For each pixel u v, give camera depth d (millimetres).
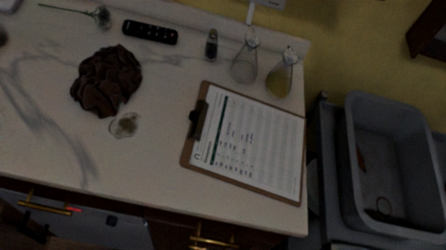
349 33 829
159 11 817
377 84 976
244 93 792
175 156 674
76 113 669
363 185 857
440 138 997
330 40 858
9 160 596
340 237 778
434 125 1109
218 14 815
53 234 1223
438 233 709
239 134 729
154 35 792
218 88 775
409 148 876
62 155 623
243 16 831
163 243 1047
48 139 631
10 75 676
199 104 732
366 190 852
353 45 861
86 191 611
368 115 886
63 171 609
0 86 659
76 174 612
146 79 747
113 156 644
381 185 870
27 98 661
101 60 708
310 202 1084
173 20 836
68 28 765
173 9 806
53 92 680
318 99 941
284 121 773
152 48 793
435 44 765
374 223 671
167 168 658
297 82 848
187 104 740
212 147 698
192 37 839
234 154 702
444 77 909
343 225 795
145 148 667
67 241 1349
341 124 859
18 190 737
